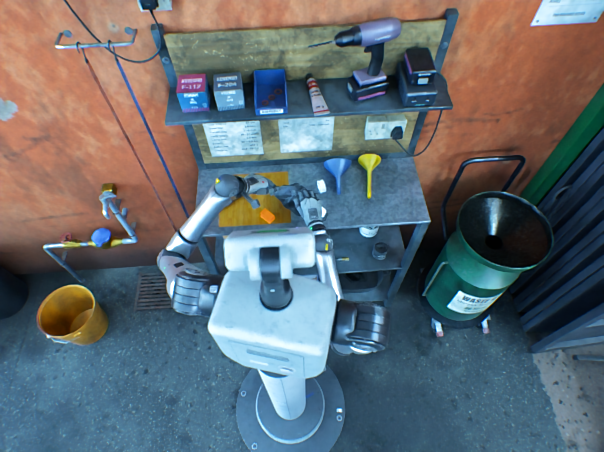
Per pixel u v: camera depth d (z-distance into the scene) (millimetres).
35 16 1173
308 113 1288
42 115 1474
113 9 1170
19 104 1427
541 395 2079
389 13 1233
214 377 2146
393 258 1937
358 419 2031
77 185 1813
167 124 1281
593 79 1498
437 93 1254
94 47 1265
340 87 1350
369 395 2089
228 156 1668
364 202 1620
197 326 2292
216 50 1262
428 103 1280
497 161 1861
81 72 1336
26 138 1561
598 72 1473
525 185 2035
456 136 1705
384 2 1204
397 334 2252
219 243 1993
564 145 1740
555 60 1417
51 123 1507
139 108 1399
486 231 1807
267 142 1614
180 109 1306
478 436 1985
